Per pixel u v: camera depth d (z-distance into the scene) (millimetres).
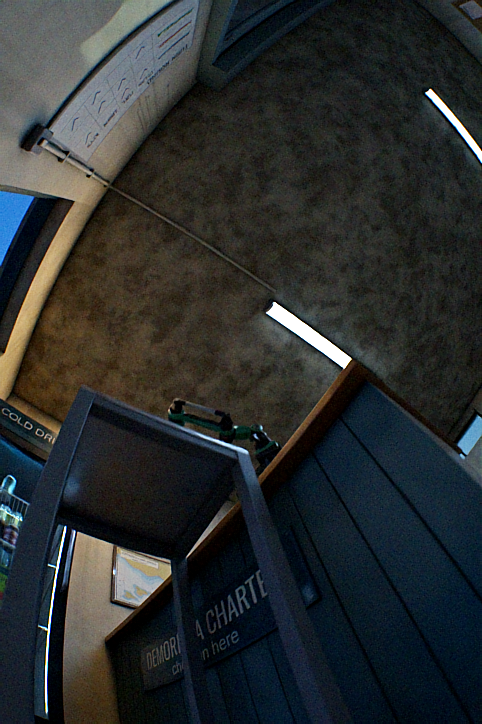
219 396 2629
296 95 1873
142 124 1522
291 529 740
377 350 2772
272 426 2827
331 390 815
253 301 2413
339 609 506
